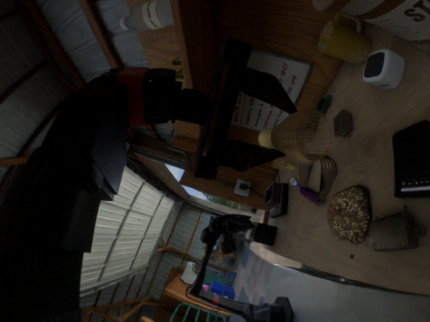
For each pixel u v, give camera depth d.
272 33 0.282
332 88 0.316
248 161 0.137
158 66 0.503
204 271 0.434
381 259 0.084
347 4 0.062
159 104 0.116
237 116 0.614
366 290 0.126
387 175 0.119
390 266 0.067
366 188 0.158
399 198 0.084
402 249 0.058
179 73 0.375
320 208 0.284
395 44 0.083
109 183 0.082
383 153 0.133
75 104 0.072
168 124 1.227
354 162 0.203
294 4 0.194
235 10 0.258
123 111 0.101
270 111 0.520
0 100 0.443
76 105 0.074
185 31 0.205
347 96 0.243
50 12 0.352
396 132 0.099
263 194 0.735
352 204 0.158
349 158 0.221
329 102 0.323
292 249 0.338
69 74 0.941
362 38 0.142
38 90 0.849
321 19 0.194
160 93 0.110
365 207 0.138
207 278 3.572
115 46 0.615
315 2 0.101
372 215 0.129
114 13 0.423
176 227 5.495
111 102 0.076
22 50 0.475
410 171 0.073
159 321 3.219
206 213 5.763
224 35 0.333
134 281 3.517
